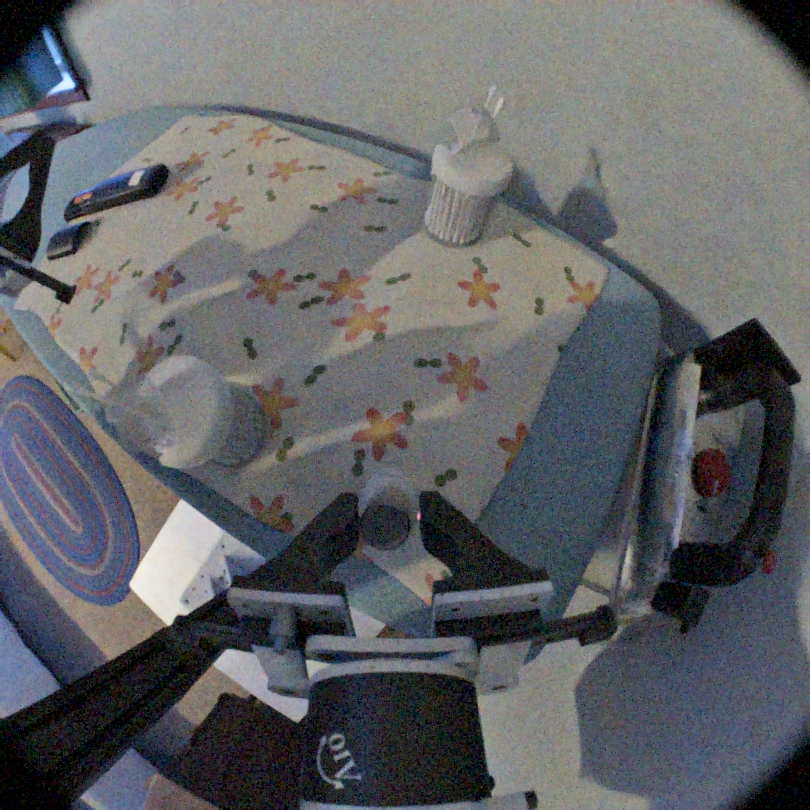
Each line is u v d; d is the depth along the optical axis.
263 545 0.226
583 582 0.256
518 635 0.111
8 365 1.030
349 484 0.240
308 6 0.210
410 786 0.052
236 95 0.376
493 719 0.390
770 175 0.155
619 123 0.227
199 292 0.261
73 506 0.954
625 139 0.239
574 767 0.209
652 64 0.149
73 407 0.783
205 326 0.254
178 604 0.547
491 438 0.254
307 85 0.335
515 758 0.289
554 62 0.202
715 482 0.215
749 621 0.160
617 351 0.283
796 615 0.116
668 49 0.125
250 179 0.291
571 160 0.299
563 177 0.326
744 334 0.196
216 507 0.228
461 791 0.053
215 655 0.302
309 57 0.288
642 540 0.240
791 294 0.231
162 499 1.020
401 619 0.223
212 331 0.254
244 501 0.230
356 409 0.251
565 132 0.271
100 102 0.414
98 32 0.197
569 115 0.250
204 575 0.560
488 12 0.177
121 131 0.310
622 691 0.242
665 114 0.187
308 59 0.291
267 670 0.098
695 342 0.411
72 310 0.246
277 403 0.247
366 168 0.302
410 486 0.173
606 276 0.298
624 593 0.239
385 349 0.263
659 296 0.391
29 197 0.103
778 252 0.210
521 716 0.347
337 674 0.085
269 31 0.251
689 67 0.128
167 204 0.279
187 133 0.306
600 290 0.294
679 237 0.297
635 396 0.275
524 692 0.382
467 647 0.096
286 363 0.254
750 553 0.142
